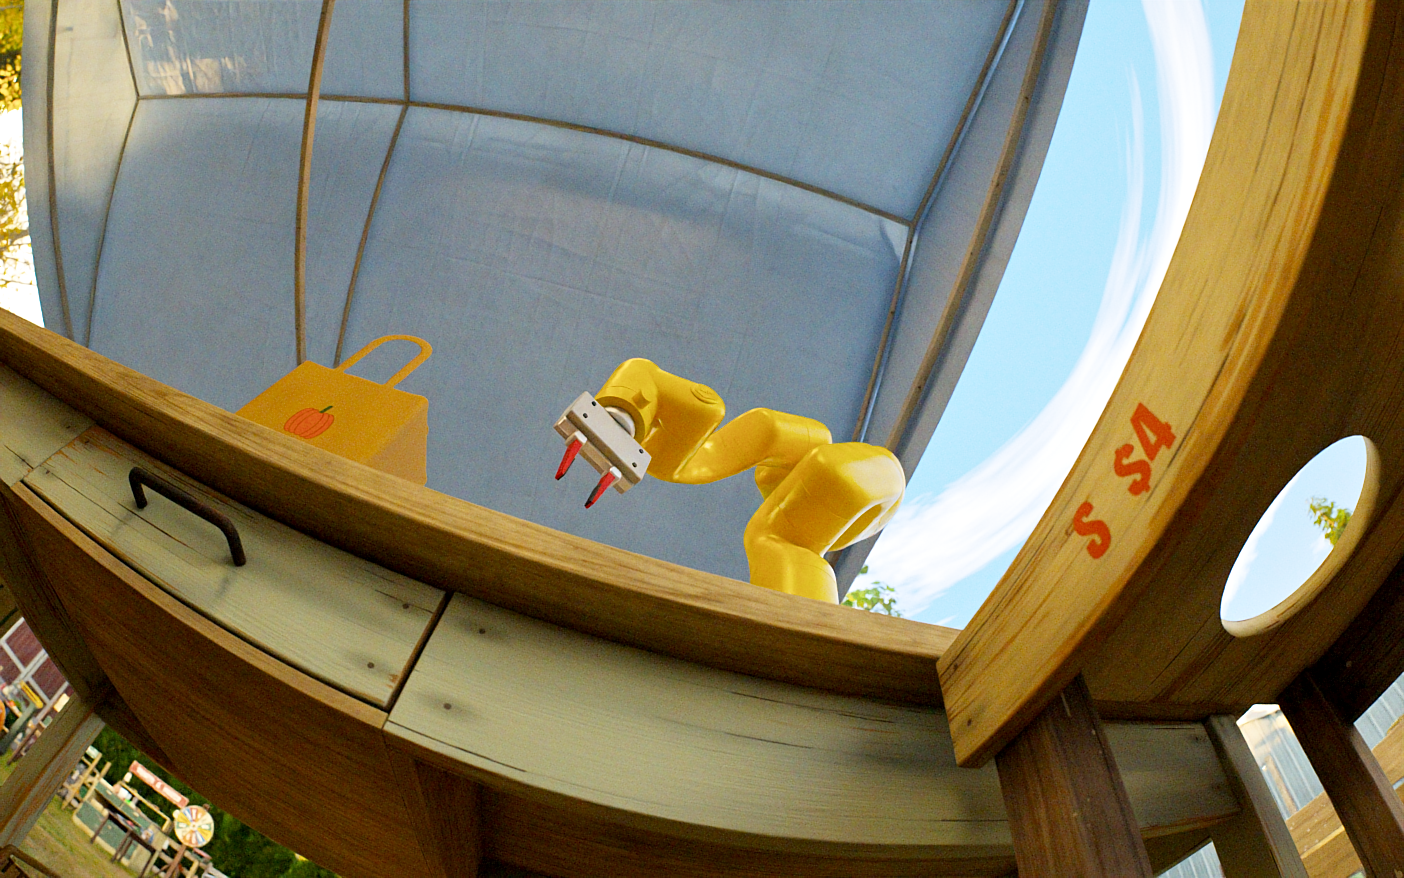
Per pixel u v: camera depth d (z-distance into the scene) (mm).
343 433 596
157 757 565
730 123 2094
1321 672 300
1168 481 191
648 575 365
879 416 2256
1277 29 118
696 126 2133
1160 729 376
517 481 2429
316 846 498
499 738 290
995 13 1500
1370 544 240
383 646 314
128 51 1871
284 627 296
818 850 281
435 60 2033
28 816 359
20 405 328
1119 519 219
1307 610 279
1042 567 270
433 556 360
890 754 336
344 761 308
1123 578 205
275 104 2190
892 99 1868
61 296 2060
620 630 370
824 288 2298
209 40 1897
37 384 360
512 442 2402
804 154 2137
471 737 285
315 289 2328
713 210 2259
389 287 2325
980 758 270
